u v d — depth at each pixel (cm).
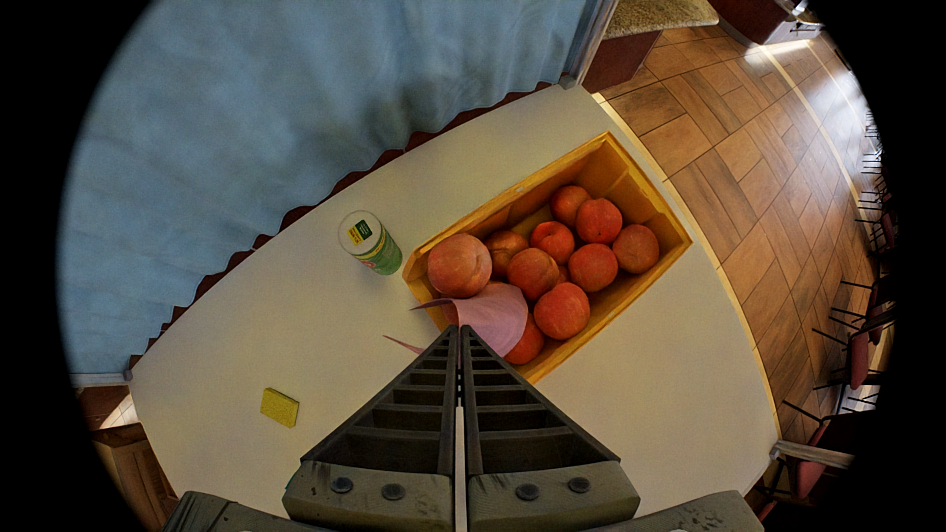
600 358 59.3
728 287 152.7
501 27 46.2
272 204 56.6
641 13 76.8
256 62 28.1
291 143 44.6
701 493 52.9
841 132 213.0
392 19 36.1
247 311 57.9
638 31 76.0
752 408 57.5
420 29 38.8
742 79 195.7
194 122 27.9
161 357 53.5
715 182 166.2
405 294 60.3
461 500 52.6
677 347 60.2
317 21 28.5
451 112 65.2
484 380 10.9
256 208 51.9
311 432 53.8
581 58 63.1
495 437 6.9
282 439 53.0
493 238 55.3
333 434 6.4
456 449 54.9
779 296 153.6
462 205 64.2
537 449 7.0
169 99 21.9
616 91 175.0
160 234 37.2
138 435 75.5
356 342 58.1
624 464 54.9
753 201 166.2
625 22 74.4
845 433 67.7
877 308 107.8
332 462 6.0
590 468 5.5
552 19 49.2
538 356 49.6
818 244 165.5
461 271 38.2
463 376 11.2
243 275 59.3
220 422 52.2
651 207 46.1
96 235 23.4
